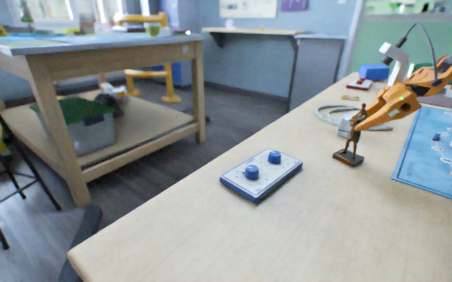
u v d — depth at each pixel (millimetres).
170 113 2210
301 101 2307
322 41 2027
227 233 323
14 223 1314
